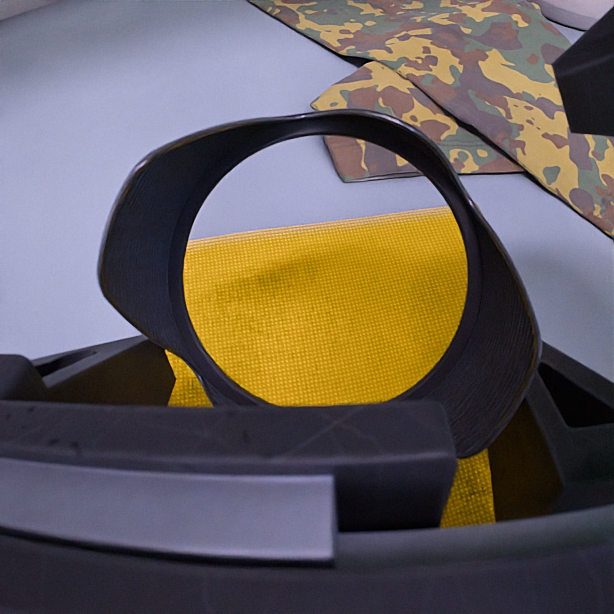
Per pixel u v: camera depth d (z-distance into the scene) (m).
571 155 0.203
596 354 0.155
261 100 0.221
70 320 0.155
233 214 0.182
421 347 0.152
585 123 0.074
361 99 0.201
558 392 0.077
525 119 0.207
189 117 0.213
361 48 0.241
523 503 0.070
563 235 0.184
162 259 0.095
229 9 0.277
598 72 0.063
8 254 0.168
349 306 0.158
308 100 0.222
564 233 0.185
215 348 0.148
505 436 0.081
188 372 0.143
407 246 0.172
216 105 0.218
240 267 0.163
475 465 0.132
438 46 0.229
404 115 0.204
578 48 0.064
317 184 0.192
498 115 0.208
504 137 0.202
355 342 0.152
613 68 0.061
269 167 0.196
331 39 0.250
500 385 0.076
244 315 0.154
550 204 0.193
